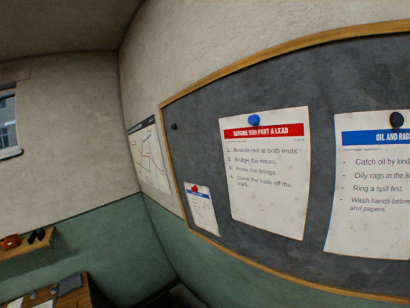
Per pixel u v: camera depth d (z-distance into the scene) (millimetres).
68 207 731
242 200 369
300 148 241
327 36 147
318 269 241
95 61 844
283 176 276
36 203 539
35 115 548
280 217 299
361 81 140
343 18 123
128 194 1101
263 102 270
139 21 593
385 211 137
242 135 324
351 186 184
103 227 916
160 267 1249
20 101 435
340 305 192
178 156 539
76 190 794
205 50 346
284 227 296
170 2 386
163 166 680
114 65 970
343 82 161
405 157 107
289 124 245
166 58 477
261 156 303
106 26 624
